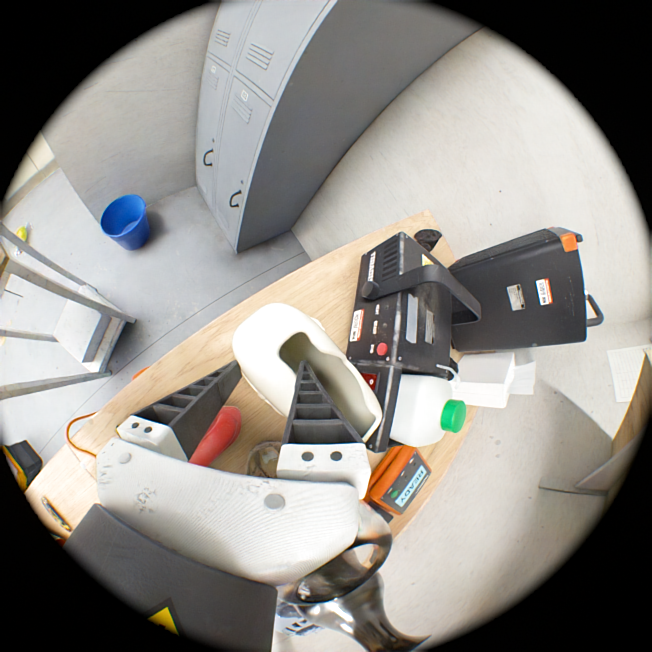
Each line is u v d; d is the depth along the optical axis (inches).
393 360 9.24
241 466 9.51
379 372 9.74
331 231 41.74
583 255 9.39
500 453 12.35
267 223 38.80
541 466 7.82
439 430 8.20
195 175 36.30
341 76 9.92
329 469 2.19
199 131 22.41
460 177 17.71
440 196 21.52
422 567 7.19
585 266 9.63
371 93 13.41
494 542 5.57
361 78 10.61
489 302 14.47
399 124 17.90
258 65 8.34
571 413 8.45
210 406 4.14
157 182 29.40
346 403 9.23
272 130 14.92
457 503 11.16
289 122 14.77
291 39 5.11
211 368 9.72
